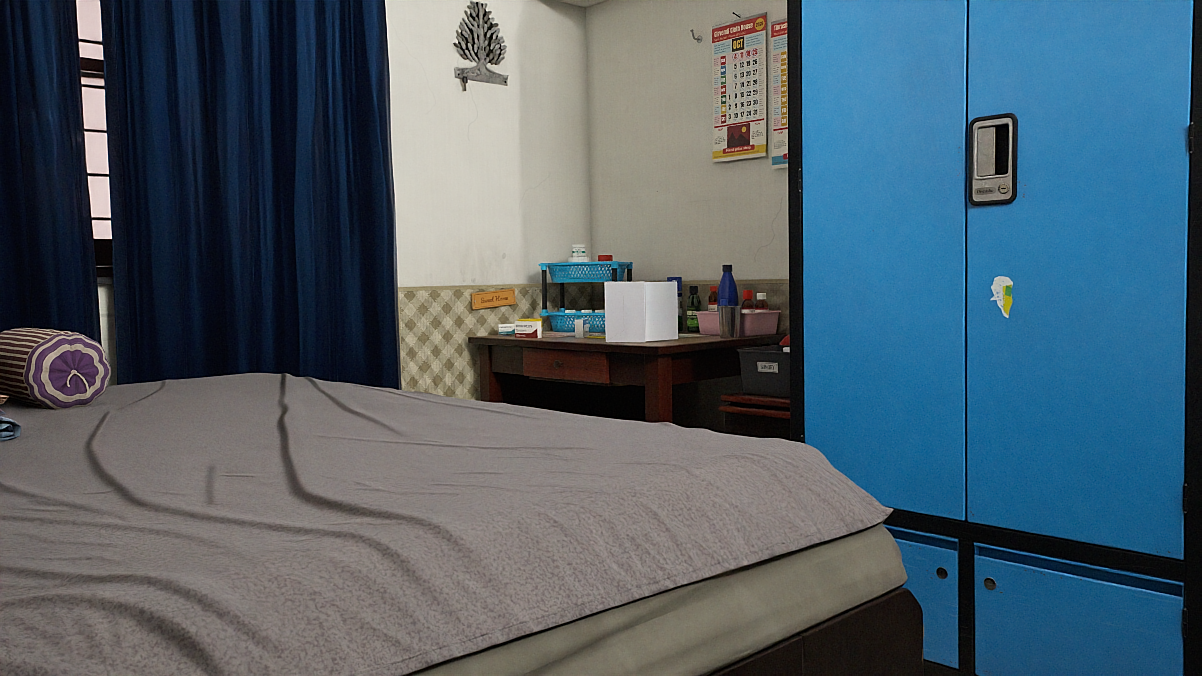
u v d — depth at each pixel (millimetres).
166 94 2614
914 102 2141
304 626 815
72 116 2484
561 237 3789
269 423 1730
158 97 2600
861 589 1252
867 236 2243
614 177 3778
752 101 3264
